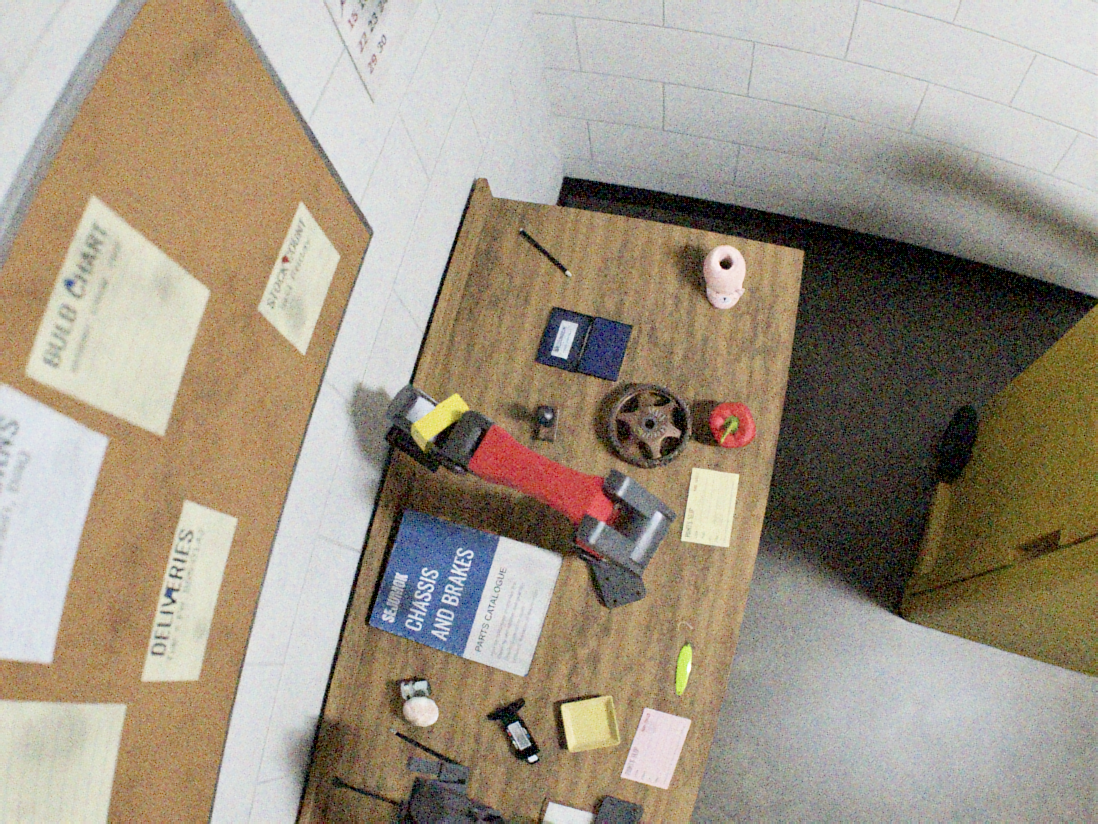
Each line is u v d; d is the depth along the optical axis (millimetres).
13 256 473
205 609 833
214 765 886
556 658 1310
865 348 2171
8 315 481
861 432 2104
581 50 1758
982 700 1831
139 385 660
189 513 777
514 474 992
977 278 2179
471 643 1293
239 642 925
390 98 1085
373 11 952
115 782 673
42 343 524
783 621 1986
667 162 2130
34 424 529
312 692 1229
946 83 1473
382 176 1127
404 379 1401
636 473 1386
